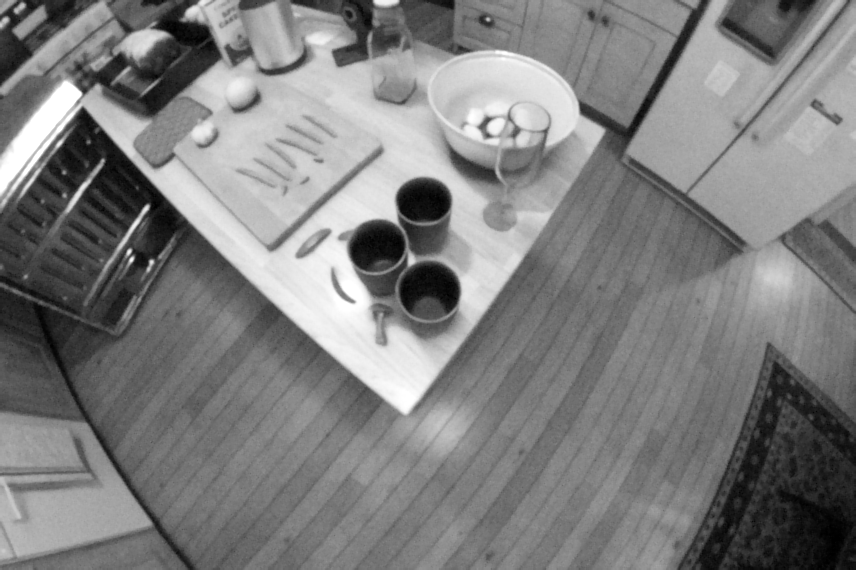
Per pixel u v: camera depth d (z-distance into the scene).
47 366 1.251
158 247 1.538
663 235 1.563
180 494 1.231
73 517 0.782
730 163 1.209
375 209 0.591
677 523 1.093
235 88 0.635
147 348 1.472
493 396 1.345
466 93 0.628
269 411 1.358
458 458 1.268
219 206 0.615
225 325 1.498
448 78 0.582
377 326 0.502
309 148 0.616
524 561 1.107
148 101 0.702
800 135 0.877
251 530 1.183
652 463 1.198
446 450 1.281
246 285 1.564
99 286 1.270
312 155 0.618
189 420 1.348
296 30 0.695
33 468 0.745
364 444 1.302
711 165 1.317
